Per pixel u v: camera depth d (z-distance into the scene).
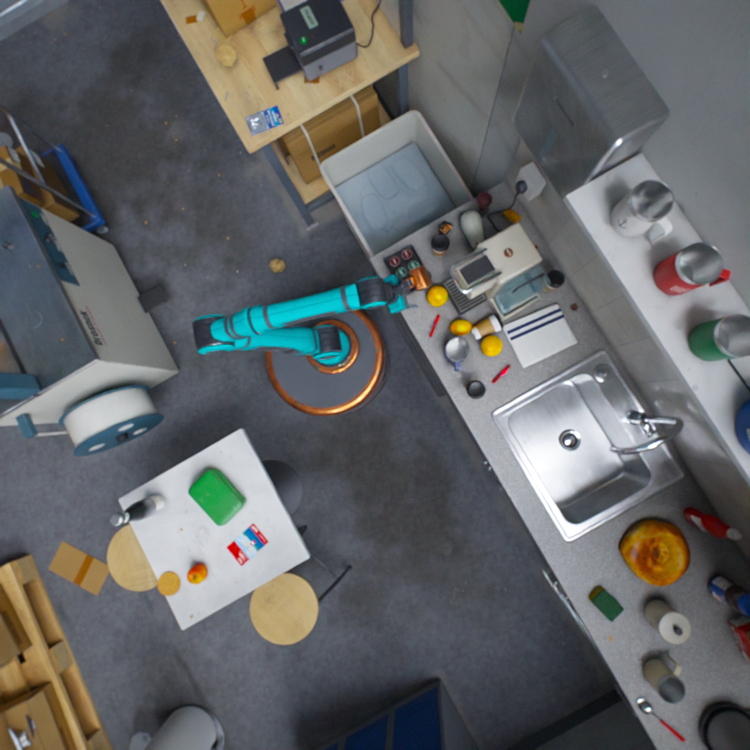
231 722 2.479
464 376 1.643
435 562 2.478
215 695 2.495
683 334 0.966
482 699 2.408
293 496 2.541
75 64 2.853
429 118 2.096
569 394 1.781
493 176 1.792
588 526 1.574
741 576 1.533
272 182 2.709
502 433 1.615
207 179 2.736
